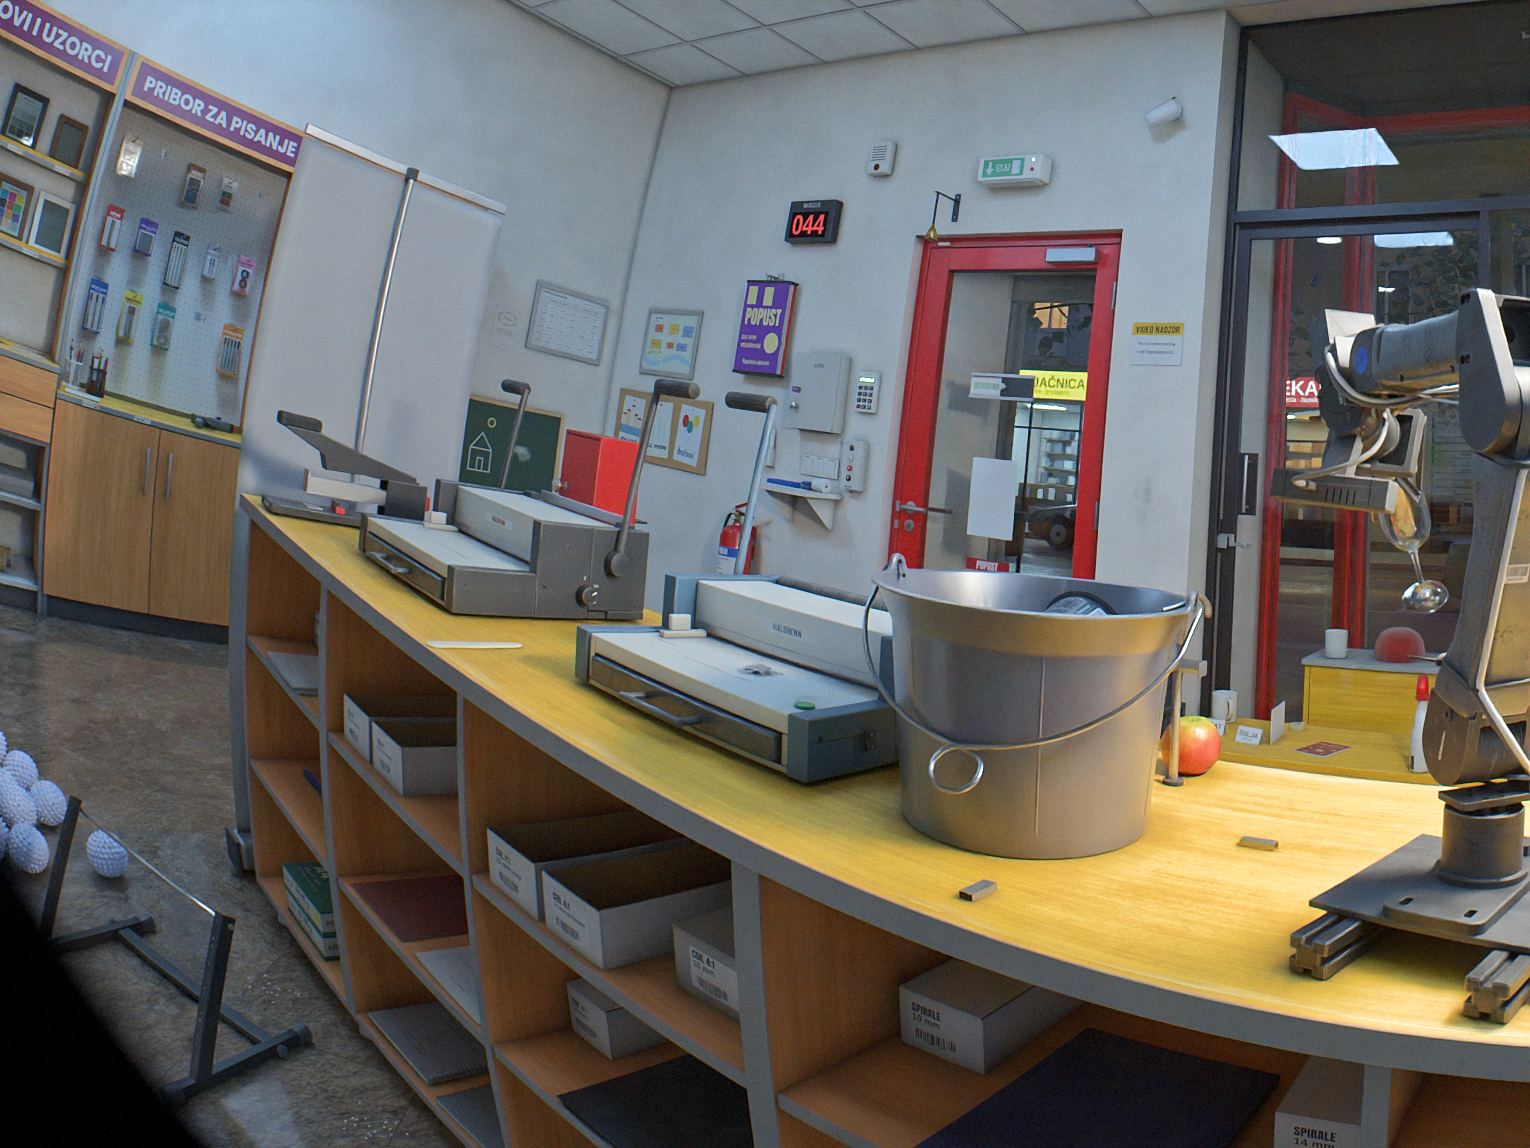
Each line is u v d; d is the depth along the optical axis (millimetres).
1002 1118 561
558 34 4114
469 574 987
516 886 679
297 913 782
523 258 3835
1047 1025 749
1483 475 677
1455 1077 519
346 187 1561
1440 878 598
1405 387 875
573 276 4111
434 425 1719
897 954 722
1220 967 520
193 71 2254
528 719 702
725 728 784
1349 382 935
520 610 1053
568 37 4173
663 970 665
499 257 3704
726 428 3895
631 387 4180
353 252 1566
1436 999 481
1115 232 3684
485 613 995
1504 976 464
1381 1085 443
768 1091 523
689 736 805
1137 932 564
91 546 1396
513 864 690
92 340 1709
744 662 940
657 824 952
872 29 4095
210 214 2291
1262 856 740
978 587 957
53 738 733
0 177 1377
